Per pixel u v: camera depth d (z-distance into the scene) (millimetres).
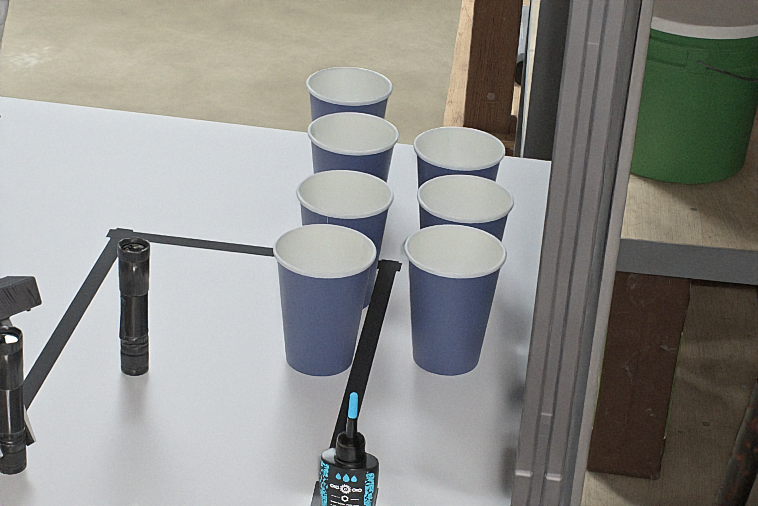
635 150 2523
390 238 1823
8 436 1427
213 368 1597
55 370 1579
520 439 732
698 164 2506
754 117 2542
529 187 1940
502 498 1457
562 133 663
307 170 1943
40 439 1489
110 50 4170
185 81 4046
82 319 1654
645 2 664
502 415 1560
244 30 4322
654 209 2451
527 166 1984
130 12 4377
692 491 2652
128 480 1448
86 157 1938
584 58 649
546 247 687
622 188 713
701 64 2411
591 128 661
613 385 2599
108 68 4082
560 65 2262
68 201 1850
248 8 4445
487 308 1586
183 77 4064
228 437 1508
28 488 1431
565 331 704
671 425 2798
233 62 4153
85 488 1435
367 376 1600
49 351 1604
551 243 686
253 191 1894
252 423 1527
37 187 1872
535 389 719
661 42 2417
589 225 680
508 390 1595
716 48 2407
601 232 864
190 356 1611
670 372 2574
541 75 2271
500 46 3314
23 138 1969
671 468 2699
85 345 1617
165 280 1724
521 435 730
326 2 4511
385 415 1550
